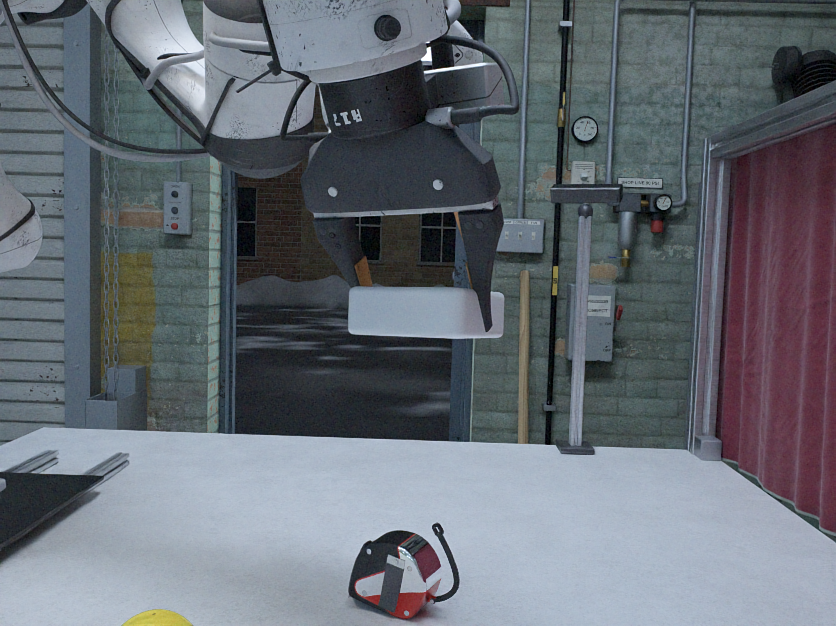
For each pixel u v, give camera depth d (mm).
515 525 1025
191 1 2729
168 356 2821
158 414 2837
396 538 763
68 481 1069
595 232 2745
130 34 745
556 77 2709
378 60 381
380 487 1175
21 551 888
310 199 454
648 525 1041
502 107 391
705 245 1407
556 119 2719
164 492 1120
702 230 1419
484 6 2706
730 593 832
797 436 1141
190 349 2816
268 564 873
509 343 2779
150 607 759
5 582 806
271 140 685
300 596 794
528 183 2740
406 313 439
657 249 2741
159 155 773
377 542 757
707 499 1164
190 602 773
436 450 1410
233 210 2991
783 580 871
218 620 737
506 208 2747
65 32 2661
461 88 447
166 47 751
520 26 2700
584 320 1412
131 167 2777
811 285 1102
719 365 1452
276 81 649
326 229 463
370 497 1125
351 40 364
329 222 460
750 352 1308
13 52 2701
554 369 2781
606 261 2753
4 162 2729
